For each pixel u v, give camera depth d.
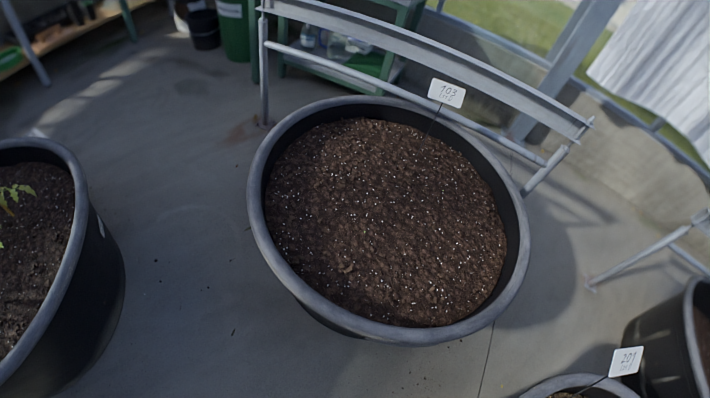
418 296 0.670
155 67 1.527
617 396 0.524
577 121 0.735
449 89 0.741
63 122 1.184
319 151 0.884
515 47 1.350
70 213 0.633
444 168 0.933
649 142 1.268
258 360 0.800
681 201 1.352
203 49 1.674
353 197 0.805
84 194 0.591
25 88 1.297
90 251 0.622
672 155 1.226
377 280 0.676
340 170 0.859
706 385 0.529
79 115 1.225
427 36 1.529
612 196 1.570
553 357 0.922
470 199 0.879
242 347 0.812
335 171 0.852
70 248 0.510
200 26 1.531
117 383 0.678
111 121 1.230
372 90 1.417
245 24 1.429
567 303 1.064
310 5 0.850
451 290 0.689
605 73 1.058
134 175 1.080
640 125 1.248
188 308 0.844
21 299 0.488
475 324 0.569
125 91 1.370
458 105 0.749
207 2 1.916
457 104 0.749
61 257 0.567
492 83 0.792
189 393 0.711
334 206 0.772
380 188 0.827
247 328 0.846
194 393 0.714
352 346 0.867
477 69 0.784
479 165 0.947
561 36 1.254
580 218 1.378
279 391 0.761
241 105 1.413
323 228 0.740
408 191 0.844
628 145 1.355
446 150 0.981
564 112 0.739
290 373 0.794
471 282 0.716
